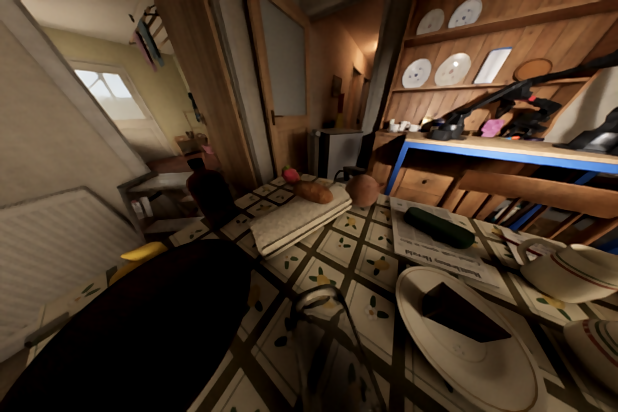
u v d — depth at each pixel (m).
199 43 1.110
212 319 0.210
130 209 0.630
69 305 0.233
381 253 0.322
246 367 0.178
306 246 0.345
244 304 0.183
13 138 0.511
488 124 1.030
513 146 0.637
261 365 0.178
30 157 0.549
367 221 0.420
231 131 1.506
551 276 0.228
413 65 1.178
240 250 0.257
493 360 0.173
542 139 0.809
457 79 1.077
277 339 0.200
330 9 1.326
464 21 0.934
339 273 0.284
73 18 1.850
